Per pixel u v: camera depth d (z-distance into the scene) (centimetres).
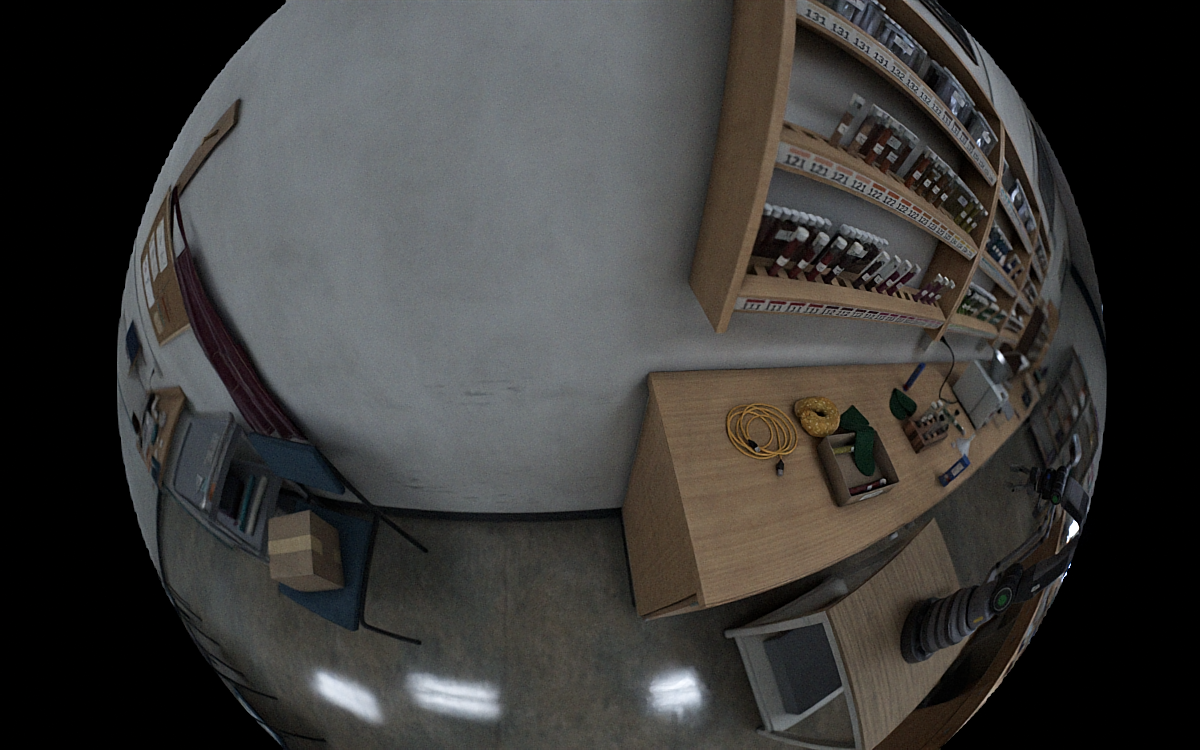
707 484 56.5
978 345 90.4
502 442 89.3
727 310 46.4
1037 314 57.1
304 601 53.0
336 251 42.9
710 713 75.3
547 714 74.6
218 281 33.4
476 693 76.5
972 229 35.9
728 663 91.9
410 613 95.4
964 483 141.6
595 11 24.0
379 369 64.4
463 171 39.8
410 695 66.9
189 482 34.6
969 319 57.9
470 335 62.1
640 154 41.9
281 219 33.7
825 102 32.3
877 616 46.3
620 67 31.5
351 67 20.1
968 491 135.7
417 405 74.5
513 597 109.8
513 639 97.0
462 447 89.3
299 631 65.1
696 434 64.2
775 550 47.3
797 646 76.7
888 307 49.3
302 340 53.9
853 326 72.6
